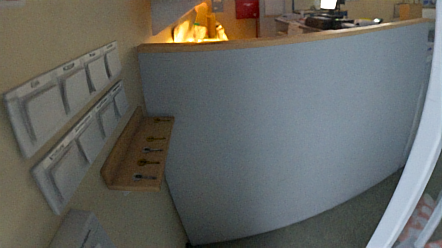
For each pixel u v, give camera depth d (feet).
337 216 2.135
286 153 2.029
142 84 1.628
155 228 1.040
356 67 2.243
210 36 5.803
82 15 0.861
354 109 2.275
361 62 2.263
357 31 2.210
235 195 1.873
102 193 0.640
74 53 0.756
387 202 2.128
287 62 1.990
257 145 1.930
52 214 0.311
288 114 2.013
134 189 0.744
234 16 16.728
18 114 0.336
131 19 1.641
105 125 0.852
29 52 0.460
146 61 1.641
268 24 14.554
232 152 1.857
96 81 0.857
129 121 1.250
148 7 2.221
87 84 0.797
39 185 0.315
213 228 1.795
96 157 0.719
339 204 2.384
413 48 2.593
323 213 2.258
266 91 1.939
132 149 1.067
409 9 4.107
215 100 1.808
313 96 2.088
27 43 0.455
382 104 2.436
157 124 1.438
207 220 1.775
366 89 2.315
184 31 5.899
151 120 1.486
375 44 2.323
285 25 11.328
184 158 1.721
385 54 2.390
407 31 2.525
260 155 1.943
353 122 2.287
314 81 2.083
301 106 2.052
